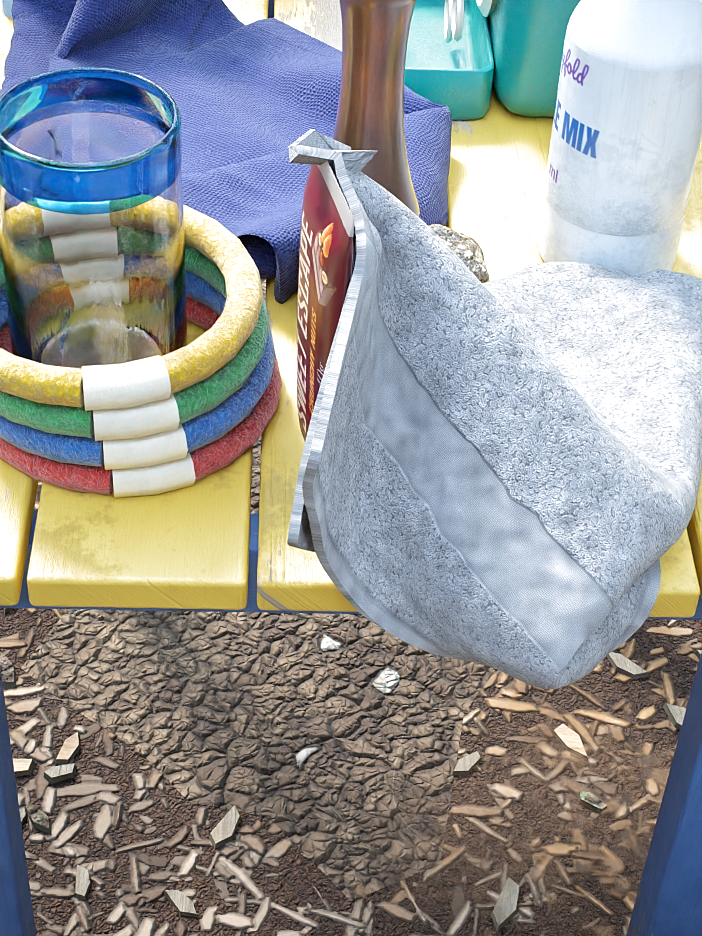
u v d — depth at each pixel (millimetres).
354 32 762
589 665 735
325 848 1276
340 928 1229
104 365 738
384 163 802
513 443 710
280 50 1060
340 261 677
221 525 771
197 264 830
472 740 1355
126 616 1432
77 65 1021
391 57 769
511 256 927
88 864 1258
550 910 1247
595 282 867
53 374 731
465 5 1113
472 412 712
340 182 682
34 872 1251
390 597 747
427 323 712
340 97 792
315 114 1007
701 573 774
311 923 1230
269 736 1348
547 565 708
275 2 1117
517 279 868
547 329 847
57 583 745
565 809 1311
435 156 953
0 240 806
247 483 792
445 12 1069
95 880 1248
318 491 679
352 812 1300
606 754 1351
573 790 1324
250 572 796
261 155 957
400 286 712
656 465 765
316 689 1385
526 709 1380
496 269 918
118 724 1350
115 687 1377
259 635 1423
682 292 853
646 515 725
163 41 1056
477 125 1019
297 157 685
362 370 705
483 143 1006
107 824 1283
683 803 911
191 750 1335
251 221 892
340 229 674
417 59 1063
